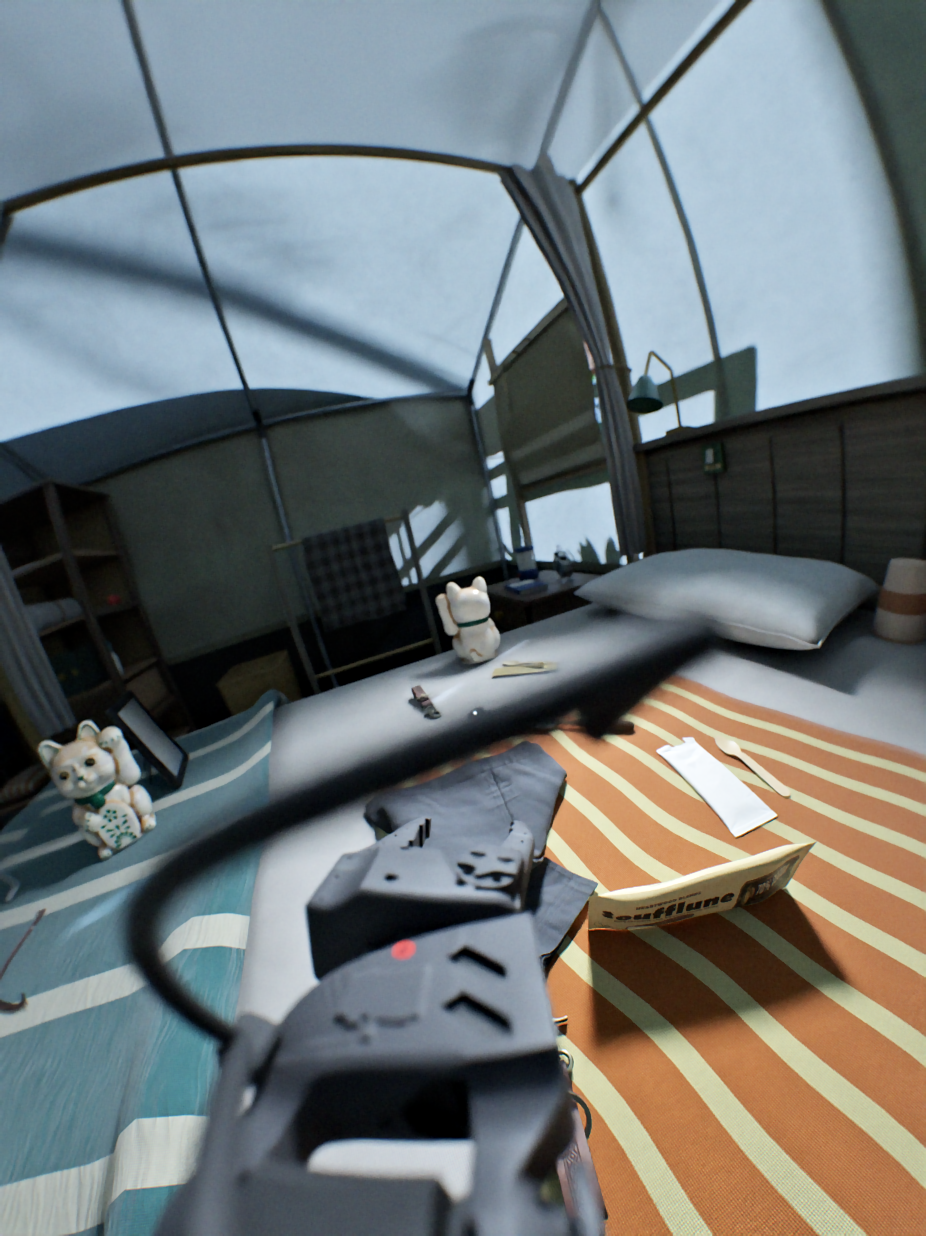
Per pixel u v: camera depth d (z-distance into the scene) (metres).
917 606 0.343
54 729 0.575
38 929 0.200
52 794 0.479
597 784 0.339
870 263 0.309
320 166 0.664
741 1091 0.085
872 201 0.240
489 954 0.063
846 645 0.426
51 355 0.772
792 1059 0.087
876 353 0.386
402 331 1.495
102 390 1.038
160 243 0.678
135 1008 0.149
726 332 0.656
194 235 0.690
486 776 0.377
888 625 0.389
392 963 0.063
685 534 0.959
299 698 1.888
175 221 0.640
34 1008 0.128
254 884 0.275
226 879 0.265
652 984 0.153
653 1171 0.067
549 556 1.910
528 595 1.253
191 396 1.336
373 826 0.350
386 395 1.904
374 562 1.896
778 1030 0.102
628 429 0.950
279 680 1.644
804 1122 0.061
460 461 2.181
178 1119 0.080
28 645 0.524
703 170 0.453
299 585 1.970
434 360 1.758
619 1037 0.131
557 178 0.651
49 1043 0.108
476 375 1.959
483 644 0.721
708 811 0.264
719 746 0.330
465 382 2.012
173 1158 0.062
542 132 0.692
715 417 0.803
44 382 0.839
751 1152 0.060
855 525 0.509
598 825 0.289
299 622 2.062
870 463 0.441
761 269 0.499
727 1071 0.096
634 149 0.541
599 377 0.911
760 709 0.365
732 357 0.675
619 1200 0.060
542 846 0.276
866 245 0.296
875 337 0.373
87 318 0.748
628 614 0.826
